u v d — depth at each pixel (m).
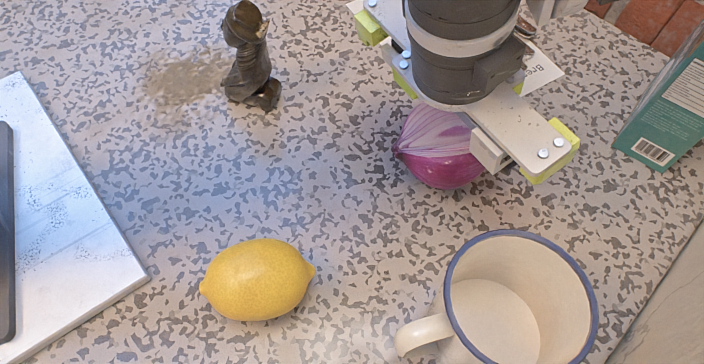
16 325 0.344
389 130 0.441
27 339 0.340
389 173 0.420
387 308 0.366
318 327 0.358
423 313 0.365
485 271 0.362
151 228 0.391
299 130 0.439
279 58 0.478
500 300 0.367
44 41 0.482
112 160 0.420
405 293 0.371
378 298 0.369
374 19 0.346
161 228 0.392
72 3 0.507
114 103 0.448
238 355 0.347
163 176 0.414
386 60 0.367
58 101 0.448
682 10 0.479
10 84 0.443
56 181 0.398
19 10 0.500
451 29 0.246
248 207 0.402
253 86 0.418
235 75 0.417
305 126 0.441
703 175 0.427
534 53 0.489
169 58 0.475
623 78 0.477
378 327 0.359
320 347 0.351
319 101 0.455
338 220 0.398
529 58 0.485
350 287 0.373
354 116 0.448
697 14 0.472
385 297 0.370
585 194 0.415
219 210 0.400
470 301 0.367
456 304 0.365
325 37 0.493
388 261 0.383
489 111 0.302
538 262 0.325
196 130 0.436
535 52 0.489
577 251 0.391
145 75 0.464
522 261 0.335
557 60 0.485
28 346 0.337
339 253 0.385
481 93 0.300
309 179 0.416
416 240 0.392
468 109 0.305
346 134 0.438
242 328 0.356
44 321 0.346
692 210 0.410
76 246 0.372
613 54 0.491
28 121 0.425
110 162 0.419
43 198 0.390
